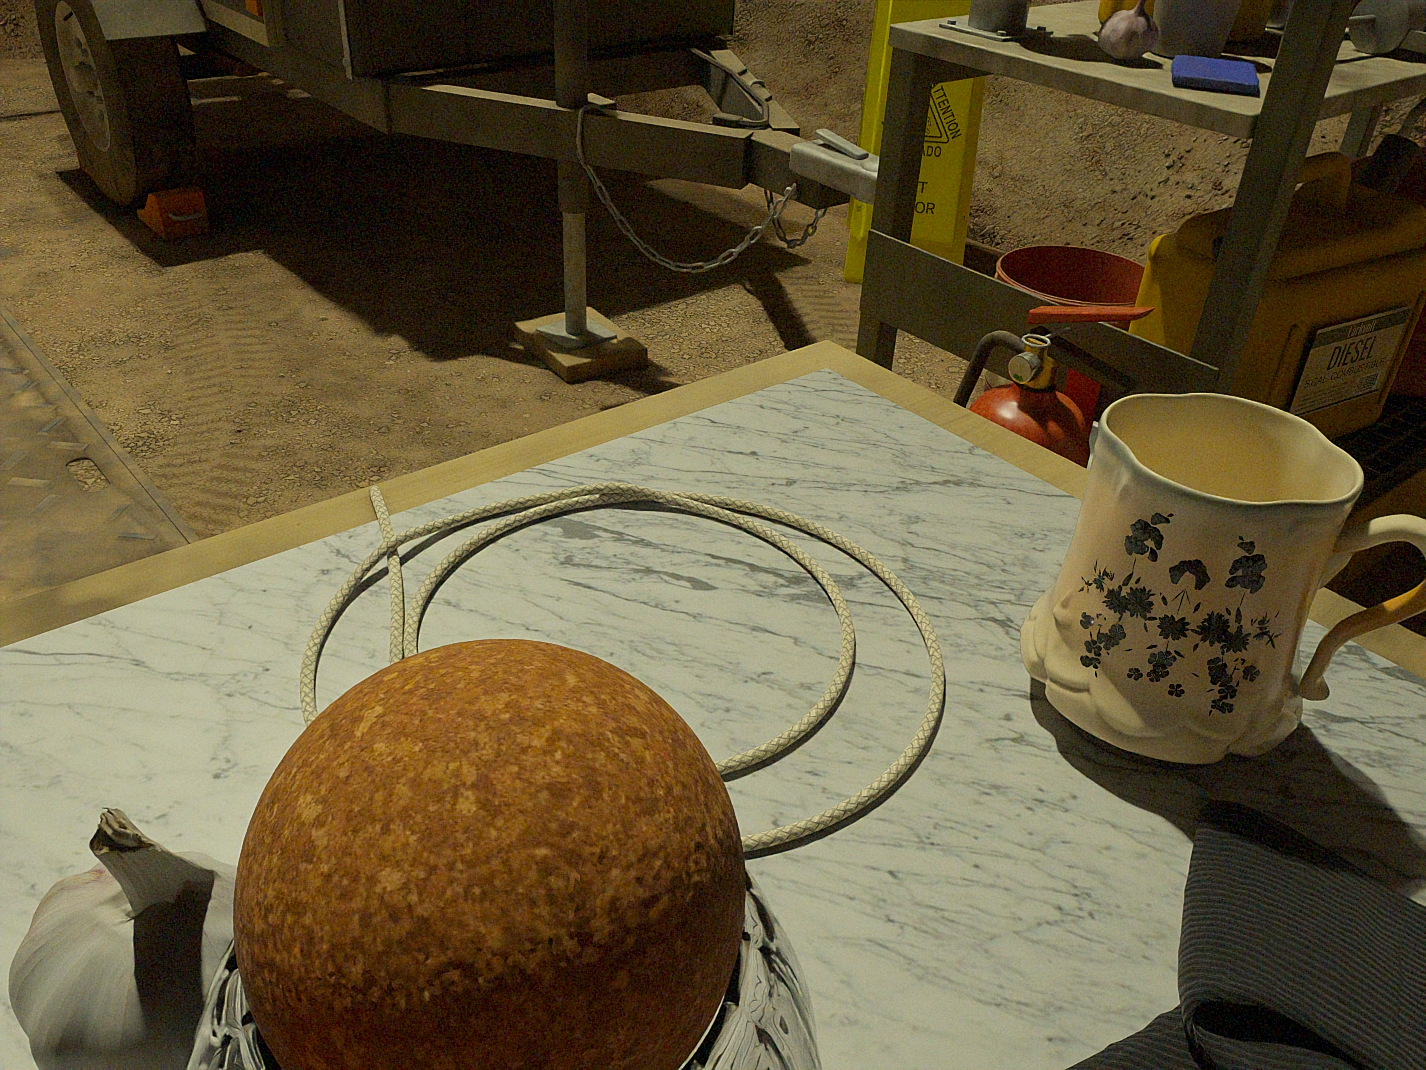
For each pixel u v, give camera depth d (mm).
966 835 331
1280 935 290
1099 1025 283
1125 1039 278
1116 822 338
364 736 140
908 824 333
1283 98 968
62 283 2624
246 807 327
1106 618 339
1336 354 1543
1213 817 327
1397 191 1722
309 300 2612
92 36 2665
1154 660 334
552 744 138
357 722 143
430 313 2586
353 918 129
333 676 374
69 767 336
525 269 2827
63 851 311
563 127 2163
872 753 357
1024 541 458
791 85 3625
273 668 376
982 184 3179
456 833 130
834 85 3540
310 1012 131
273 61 2607
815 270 2913
